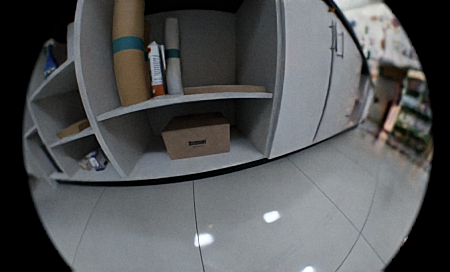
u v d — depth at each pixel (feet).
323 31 0.710
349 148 2.021
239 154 1.599
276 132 1.303
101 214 0.626
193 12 1.159
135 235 0.621
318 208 0.923
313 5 0.482
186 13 1.134
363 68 1.676
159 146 1.789
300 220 0.858
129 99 0.824
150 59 0.823
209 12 1.236
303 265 0.397
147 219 0.852
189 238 0.764
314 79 1.076
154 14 0.930
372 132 3.134
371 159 1.374
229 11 1.286
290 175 1.548
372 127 4.094
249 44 1.290
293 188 1.308
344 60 1.056
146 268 0.350
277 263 0.496
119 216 0.740
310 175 1.474
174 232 0.796
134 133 1.384
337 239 0.471
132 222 0.747
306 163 1.761
